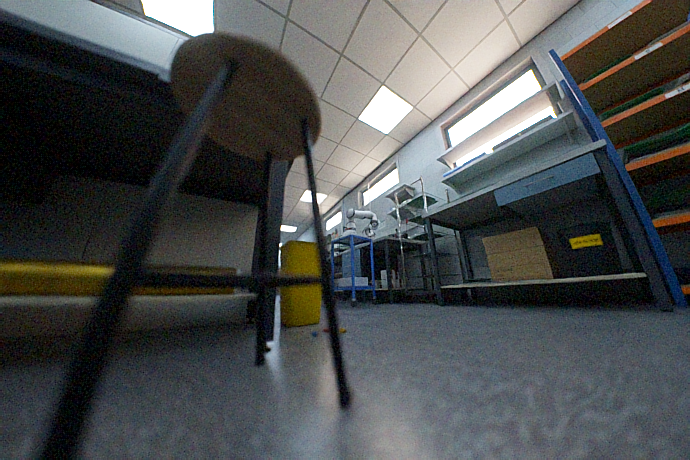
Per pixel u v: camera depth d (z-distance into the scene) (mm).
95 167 871
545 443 185
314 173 400
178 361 478
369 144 3242
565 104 1515
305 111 417
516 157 1828
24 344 560
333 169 3891
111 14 1122
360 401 296
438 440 207
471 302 1799
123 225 957
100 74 486
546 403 251
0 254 680
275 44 1791
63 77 436
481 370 378
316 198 380
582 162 955
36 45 396
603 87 1145
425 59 1982
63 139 691
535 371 350
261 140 493
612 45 1139
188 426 235
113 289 137
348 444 209
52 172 695
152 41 1245
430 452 191
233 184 1139
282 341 684
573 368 342
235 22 1588
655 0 887
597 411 219
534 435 198
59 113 583
